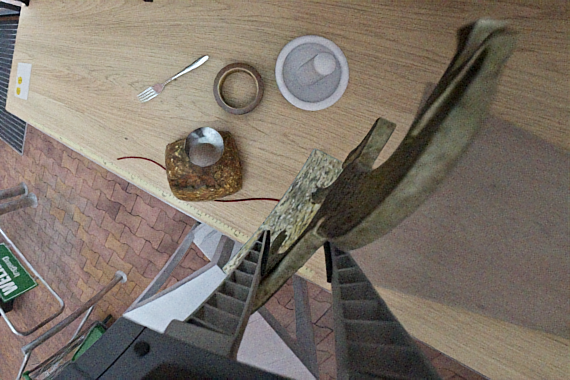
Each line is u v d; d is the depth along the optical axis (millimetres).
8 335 3435
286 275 76
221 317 70
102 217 1775
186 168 411
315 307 603
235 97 398
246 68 342
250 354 310
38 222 2444
